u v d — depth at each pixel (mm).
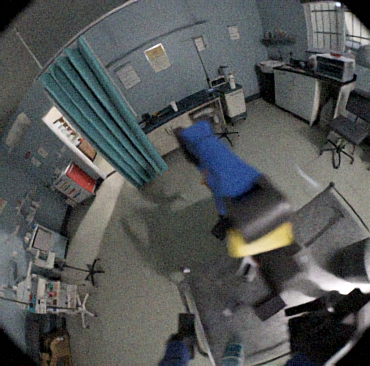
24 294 716
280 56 1580
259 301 317
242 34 1582
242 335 259
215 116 2295
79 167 2658
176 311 975
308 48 1051
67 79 771
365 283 118
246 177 159
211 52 1807
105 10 825
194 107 1969
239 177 163
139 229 1776
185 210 1681
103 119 1085
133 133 1418
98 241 1940
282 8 823
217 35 1580
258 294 334
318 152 1314
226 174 173
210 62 1944
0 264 775
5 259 911
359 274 145
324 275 258
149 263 1411
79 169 2602
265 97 2583
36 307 604
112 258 1632
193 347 270
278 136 1766
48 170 2372
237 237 137
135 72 1786
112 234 1913
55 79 664
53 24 487
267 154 1670
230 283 398
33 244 1475
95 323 1028
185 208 1700
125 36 1312
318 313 115
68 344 762
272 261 128
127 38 1346
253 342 227
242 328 276
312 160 1305
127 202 2224
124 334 892
